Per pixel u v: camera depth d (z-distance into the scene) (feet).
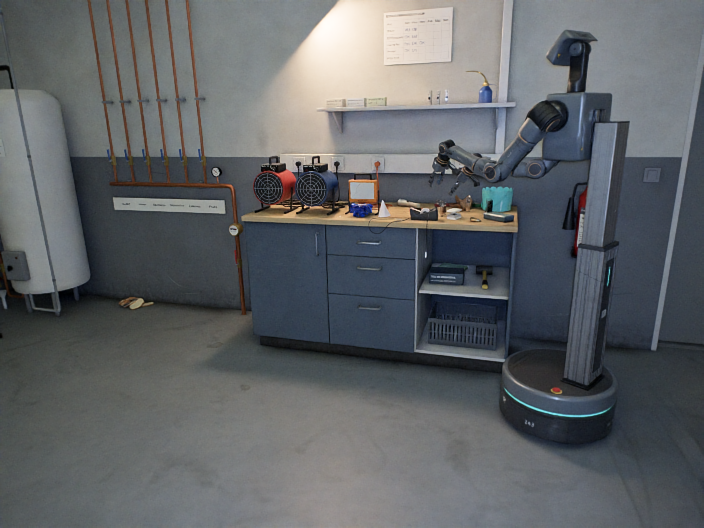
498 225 8.782
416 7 10.085
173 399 9.193
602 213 6.916
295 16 10.832
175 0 11.522
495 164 7.365
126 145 13.000
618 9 9.115
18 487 7.072
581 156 6.803
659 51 9.110
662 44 9.068
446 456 7.490
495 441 7.803
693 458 7.318
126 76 12.440
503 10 9.653
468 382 9.521
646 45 9.142
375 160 11.024
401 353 10.325
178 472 7.292
